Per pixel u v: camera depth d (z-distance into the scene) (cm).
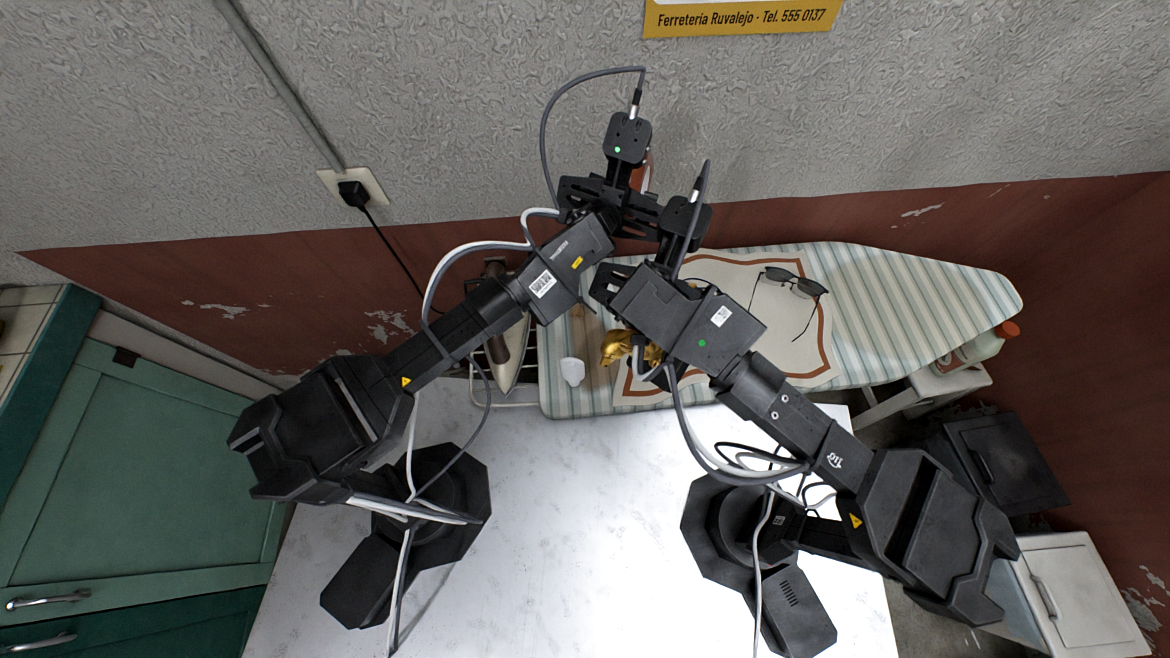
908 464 33.3
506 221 82.0
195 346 112.0
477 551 69.8
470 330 38.6
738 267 91.5
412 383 37.0
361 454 34.1
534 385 80.7
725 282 89.8
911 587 32.5
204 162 63.0
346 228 78.8
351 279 93.2
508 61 54.8
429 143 64.4
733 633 65.6
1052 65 64.6
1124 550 105.6
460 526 70.6
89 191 65.2
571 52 54.7
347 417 35.5
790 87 62.9
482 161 68.6
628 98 61.5
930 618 136.1
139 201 68.0
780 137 71.2
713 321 32.0
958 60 62.0
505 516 72.3
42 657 74.9
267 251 81.9
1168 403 95.3
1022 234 108.7
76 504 82.6
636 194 49.8
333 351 123.8
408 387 37.0
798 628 61.7
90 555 84.1
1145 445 99.9
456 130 63.0
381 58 52.7
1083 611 102.0
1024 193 93.0
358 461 34.3
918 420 165.7
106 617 85.2
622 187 47.6
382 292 99.1
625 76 58.4
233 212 72.3
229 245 79.3
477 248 38.0
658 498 74.2
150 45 48.6
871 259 93.7
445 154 66.6
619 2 50.1
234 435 33.7
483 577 68.1
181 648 100.5
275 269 87.1
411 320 112.6
